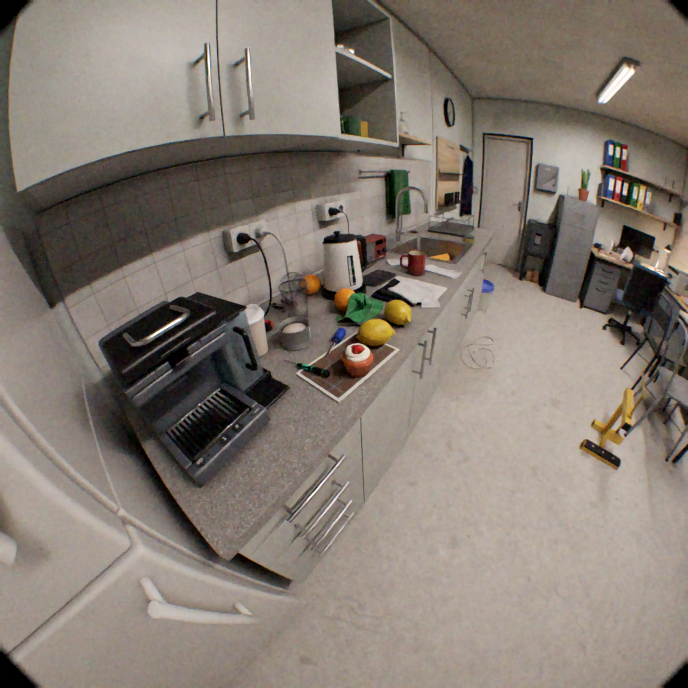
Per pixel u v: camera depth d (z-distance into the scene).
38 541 0.082
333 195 1.167
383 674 0.512
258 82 0.398
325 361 0.700
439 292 1.010
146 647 0.164
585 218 2.222
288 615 0.633
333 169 1.105
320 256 1.234
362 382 0.633
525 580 0.739
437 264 1.279
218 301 0.565
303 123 0.544
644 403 1.351
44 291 0.378
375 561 0.950
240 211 0.814
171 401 0.472
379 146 0.943
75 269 0.436
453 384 1.844
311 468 0.475
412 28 1.097
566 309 2.650
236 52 0.321
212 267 0.800
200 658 0.276
